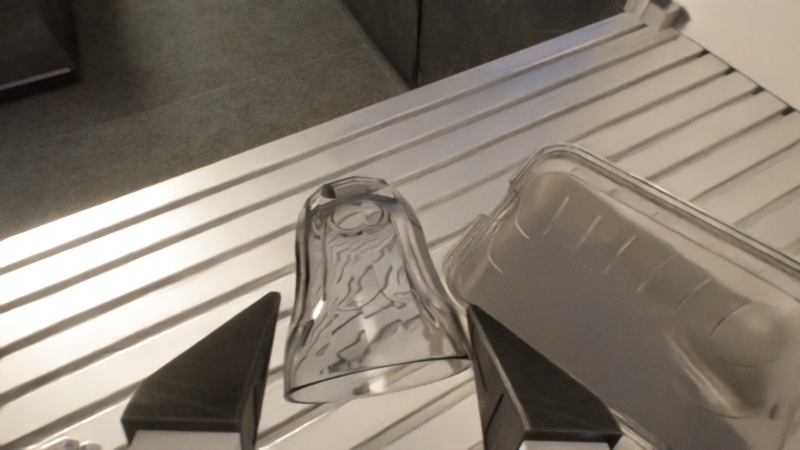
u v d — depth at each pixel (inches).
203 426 3.89
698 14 20.83
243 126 63.84
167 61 72.03
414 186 16.57
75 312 13.81
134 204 16.11
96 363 12.97
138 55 72.89
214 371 4.42
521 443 4.37
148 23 77.87
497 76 20.06
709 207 16.04
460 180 16.73
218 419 3.88
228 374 4.40
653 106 19.65
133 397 3.96
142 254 15.29
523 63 20.58
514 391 4.70
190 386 4.18
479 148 17.98
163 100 66.88
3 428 11.98
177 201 16.25
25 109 65.80
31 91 66.91
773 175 16.86
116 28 77.05
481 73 20.18
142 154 60.86
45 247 15.11
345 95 67.51
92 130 63.40
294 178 16.78
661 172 17.15
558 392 4.78
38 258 15.14
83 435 11.88
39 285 14.32
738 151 17.54
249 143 62.00
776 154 17.84
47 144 61.89
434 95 19.36
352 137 18.27
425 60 58.94
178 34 76.09
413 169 17.03
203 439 3.87
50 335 13.88
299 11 79.92
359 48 73.93
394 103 19.08
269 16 79.05
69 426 12.44
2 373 12.78
